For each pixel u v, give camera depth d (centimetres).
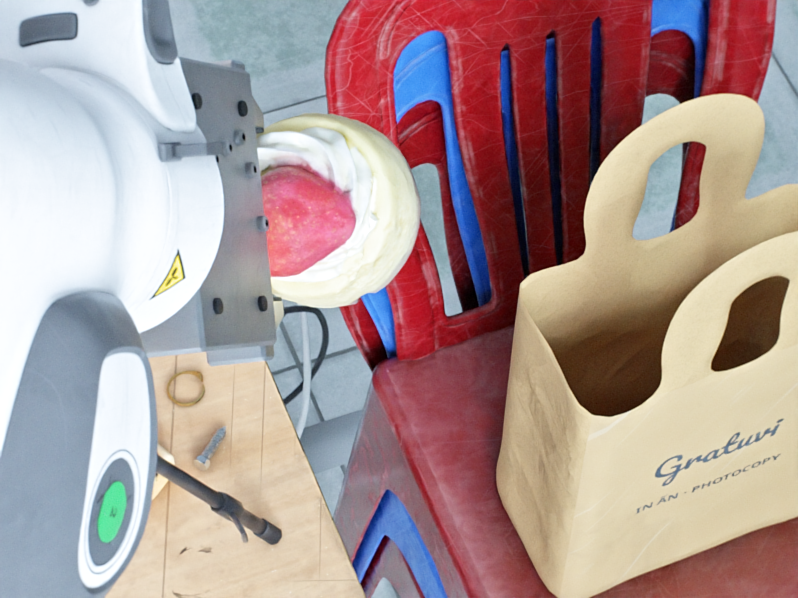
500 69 157.9
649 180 236.4
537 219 167.5
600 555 155.9
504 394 169.7
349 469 182.6
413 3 150.7
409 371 170.3
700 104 137.6
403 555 178.7
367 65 151.7
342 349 224.1
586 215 142.2
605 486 147.4
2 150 64.0
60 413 66.1
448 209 168.8
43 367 66.0
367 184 92.2
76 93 72.3
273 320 87.9
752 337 165.0
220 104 85.0
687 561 162.7
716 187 146.0
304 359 211.7
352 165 91.9
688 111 137.6
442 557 164.5
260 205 87.9
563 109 162.4
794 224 153.6
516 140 162.7
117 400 68.4
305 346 211.0
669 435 146.4
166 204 73.4
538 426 150.4
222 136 84.9
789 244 132.8
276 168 92.7
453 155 163.2
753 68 164.8
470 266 170.8
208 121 83.7
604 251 146.4
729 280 133.2
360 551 187.4
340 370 222.8
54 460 66.0
